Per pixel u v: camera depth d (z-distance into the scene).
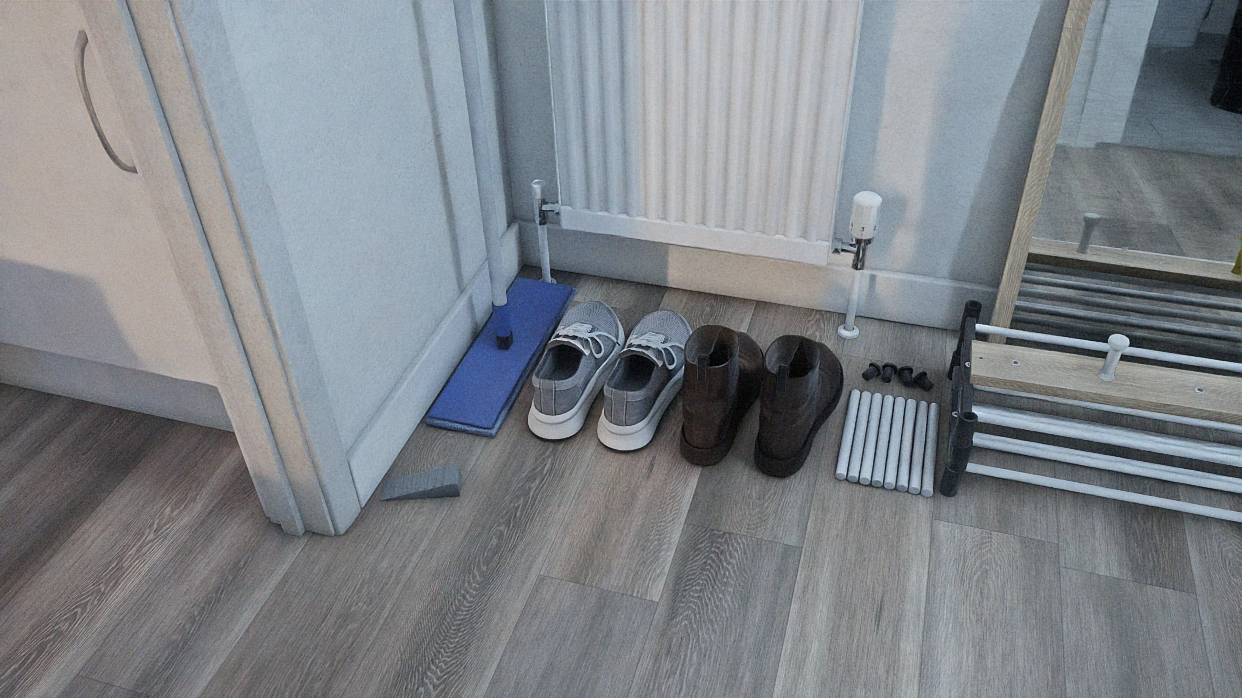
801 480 1.461
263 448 1.296
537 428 1.535
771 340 1.717
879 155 1.583
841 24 1.379
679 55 1.478
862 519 1.400
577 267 1.880
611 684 1.208
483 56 1.621
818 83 1.444
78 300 1.400
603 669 1.224
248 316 1.163
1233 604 1.274
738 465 1.488
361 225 1.335
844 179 1.626
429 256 1.549
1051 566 1.328
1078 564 1.330
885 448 1.488
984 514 1.401
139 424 1.592
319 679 1.223
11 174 1.280
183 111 1.000
